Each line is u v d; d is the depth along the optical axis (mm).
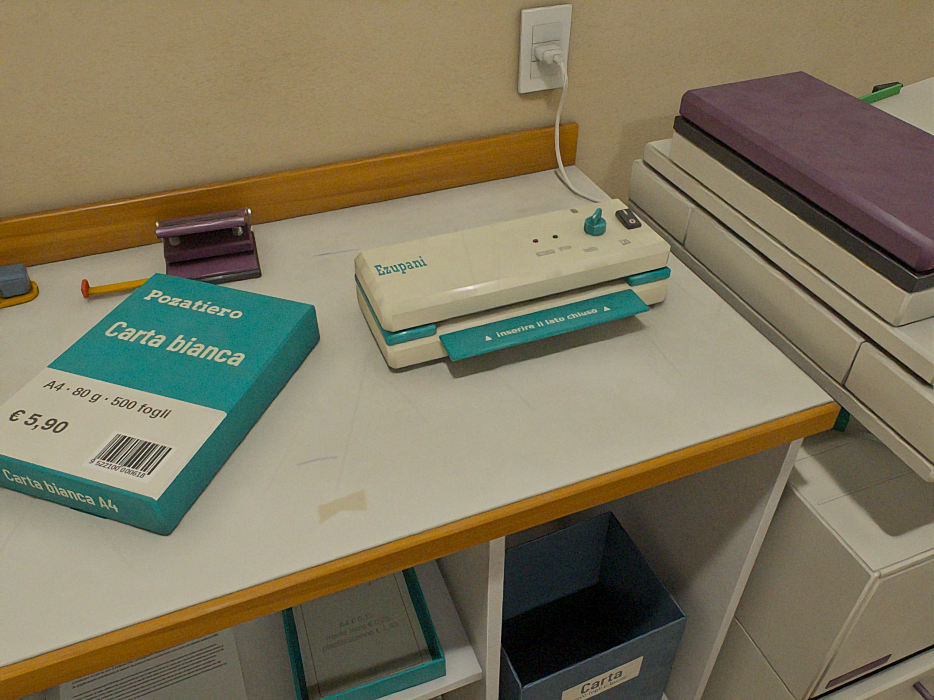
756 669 1175
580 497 736
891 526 938
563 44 1124
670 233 1110
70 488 689
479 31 1076
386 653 981
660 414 808
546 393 834
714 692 1320
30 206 996
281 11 966
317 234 1089
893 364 793
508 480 739
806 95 998
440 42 1065
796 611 1043
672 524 1199
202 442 710
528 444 775
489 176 1206
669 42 1201
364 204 1156
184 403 747
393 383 847
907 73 1431
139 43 929
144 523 685
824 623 993
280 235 1087
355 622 1014
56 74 916
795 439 822
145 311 862
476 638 954
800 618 1039
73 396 755
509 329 849
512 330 847
